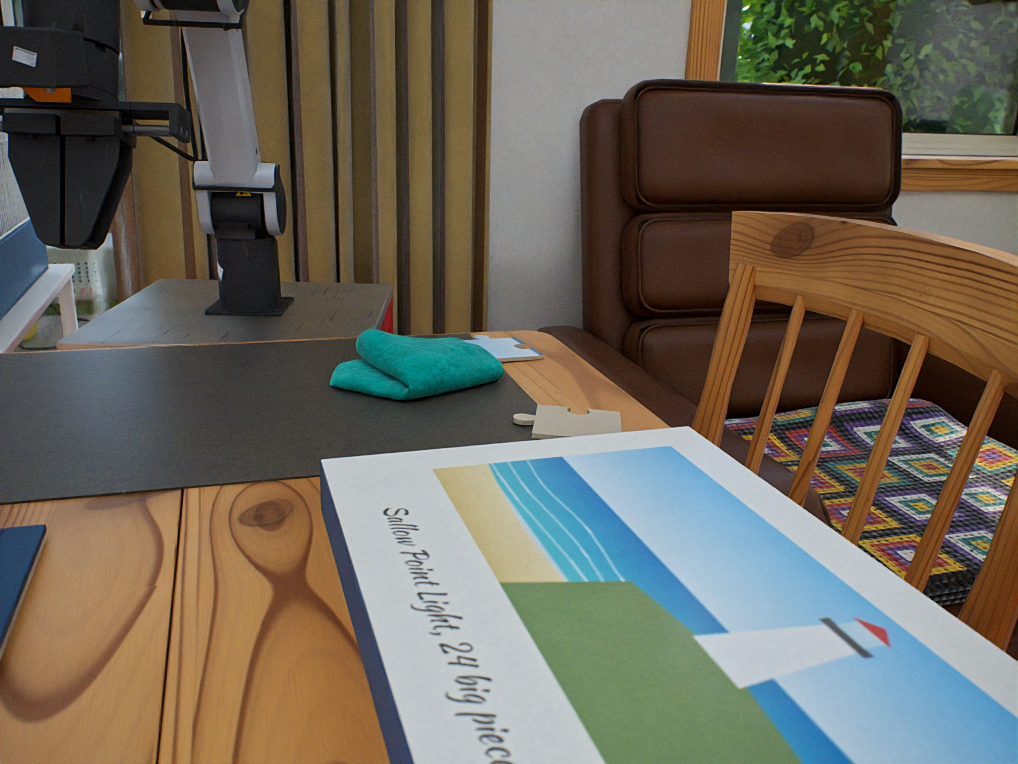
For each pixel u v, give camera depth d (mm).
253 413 699
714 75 1735
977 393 1519
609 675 331
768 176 1534
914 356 641
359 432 669
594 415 713
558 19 1629
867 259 695
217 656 405
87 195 585
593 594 384
